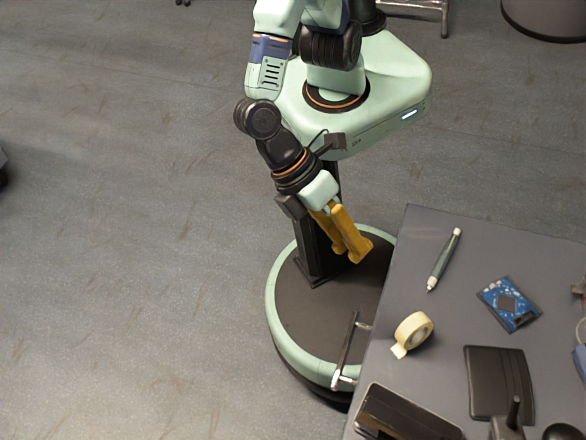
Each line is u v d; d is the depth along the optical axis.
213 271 2.011
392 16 2.755
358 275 1.694
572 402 0.862
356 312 1.077
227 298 1.936
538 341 0.926
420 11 2.746
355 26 1.030
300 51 1.051
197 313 1.918
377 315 0.997
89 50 2.967
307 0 0.909
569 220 1.921
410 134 2.268
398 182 2.130
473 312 0.973
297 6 0.843
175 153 2.403
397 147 2.236
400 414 0.831
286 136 0.841
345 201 2.113
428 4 2.770
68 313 1.995
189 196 2.244
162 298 1.975
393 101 1.089
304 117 1.096
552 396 0.871
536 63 2.407
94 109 2.664
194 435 1.670
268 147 0.835
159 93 2.664
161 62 2.809
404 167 2.169
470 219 1.088
